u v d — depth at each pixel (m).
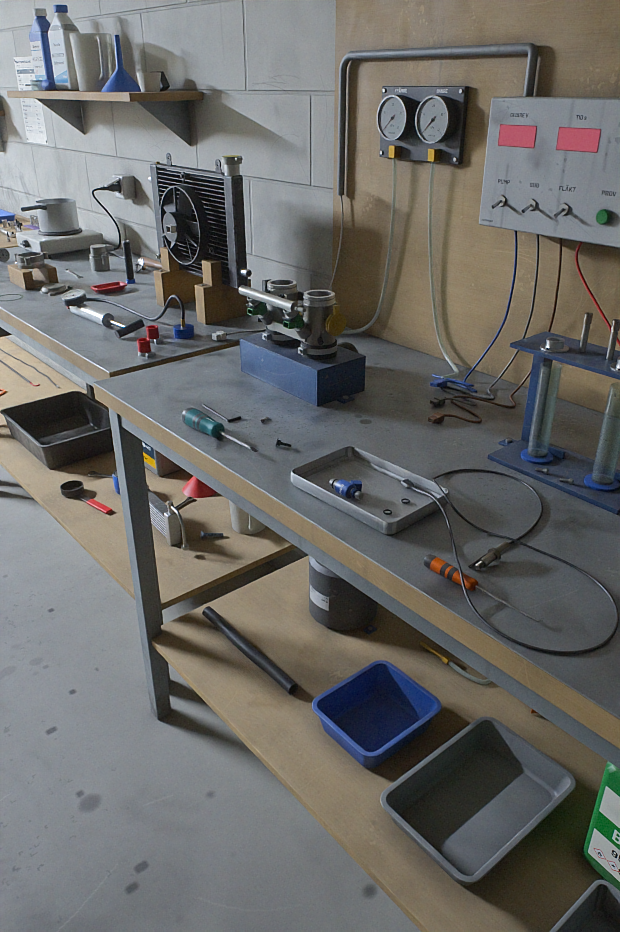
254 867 1.508
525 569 0.893
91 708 1.893
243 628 1.771
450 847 1.260
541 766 1.373
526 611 0.823
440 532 0.967
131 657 2.059
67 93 2.098
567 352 1.040
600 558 0.913
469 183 1.376
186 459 1.234
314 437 1.226
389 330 1.658
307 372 1.332
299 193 1.786
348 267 1.700
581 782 1.378
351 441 1.211
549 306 1.323
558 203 1.160
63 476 2.456
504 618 0.812
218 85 1.904
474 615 0.817
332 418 1.294
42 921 1.414
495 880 1.211
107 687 1.958
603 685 0.722
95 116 2.464
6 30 2.805
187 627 1.775
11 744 1.792
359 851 1.258
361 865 1.248
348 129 1.571
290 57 1.671
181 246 1.881
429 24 1.341
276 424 1.273
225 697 1.573
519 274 1.352
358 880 1.482
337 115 1.584
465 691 1.584
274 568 2.429
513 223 1.233
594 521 0.989
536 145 1.159
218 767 1.728
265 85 1.764
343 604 1.714
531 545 0.939
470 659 0.863
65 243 2.475
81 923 1.410
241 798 1.653
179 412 1.321
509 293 1.381
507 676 0.823
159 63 2.081
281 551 2.071
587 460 1.129
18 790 1.675
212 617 1.773
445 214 1.441
